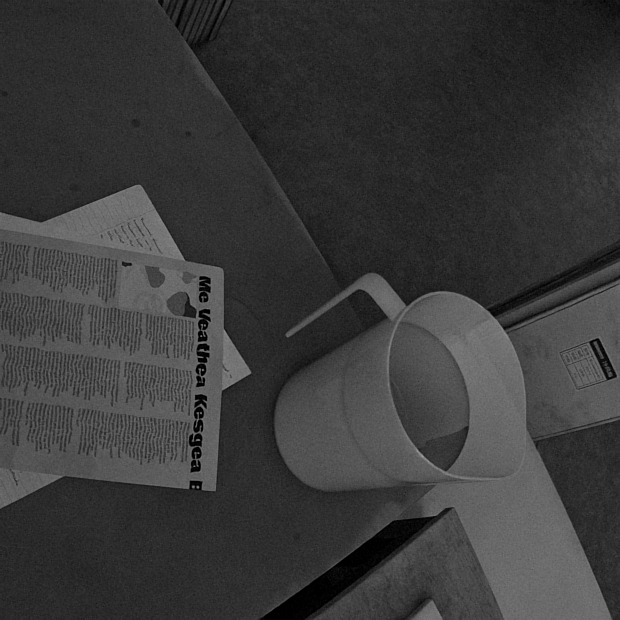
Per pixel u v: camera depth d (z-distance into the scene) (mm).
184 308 657
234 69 1722
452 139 1788
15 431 597
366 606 593
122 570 575
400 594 601
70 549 574
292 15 1826
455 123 1812
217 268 677
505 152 1818
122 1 770
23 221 660
